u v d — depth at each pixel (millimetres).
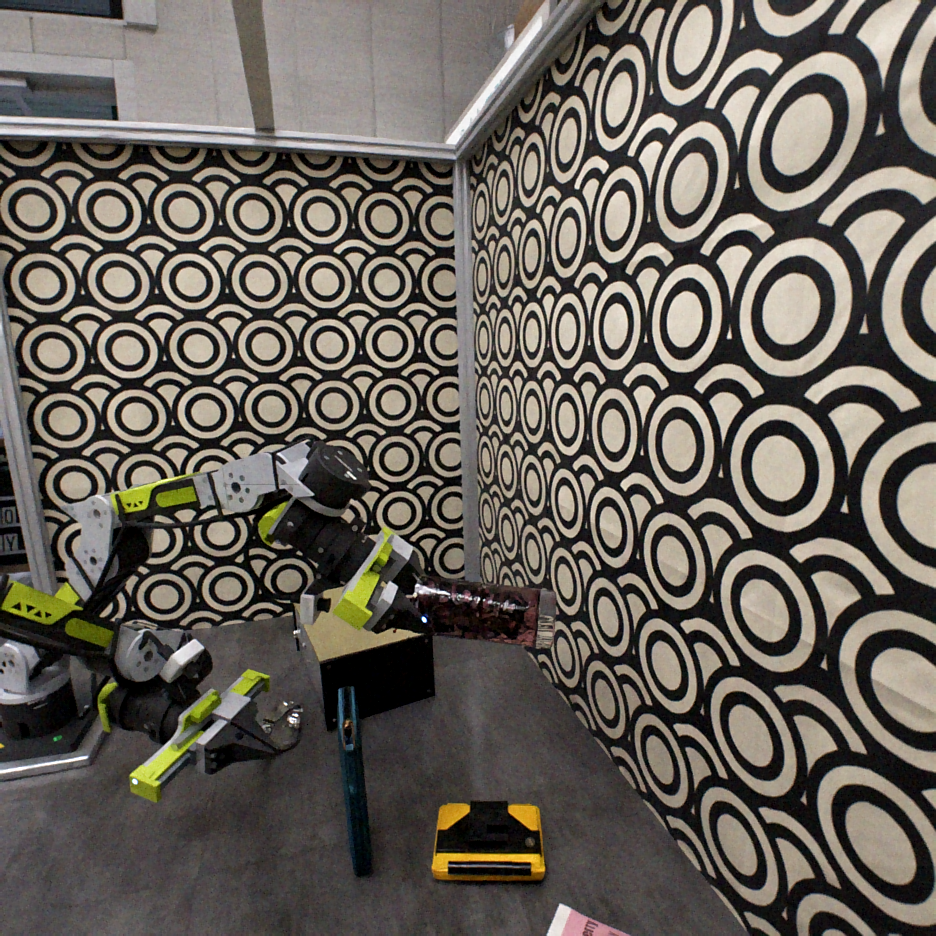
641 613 640
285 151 1011
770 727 460
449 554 1277
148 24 1262
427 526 1247
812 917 426
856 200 349
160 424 1042
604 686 742
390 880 569
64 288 951
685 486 545
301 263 1065
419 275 1138
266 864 589
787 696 440
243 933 512
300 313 1081
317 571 595
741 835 502
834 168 361
